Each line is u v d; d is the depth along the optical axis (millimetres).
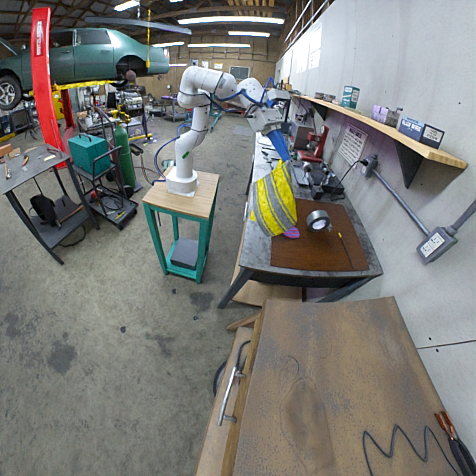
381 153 482
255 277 512
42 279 622
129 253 1146
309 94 1727
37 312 366
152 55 3334
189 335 568
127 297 772
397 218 291
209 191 747
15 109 3319
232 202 1888
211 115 5635
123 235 1316
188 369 336
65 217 1077
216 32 6045
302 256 422
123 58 3154
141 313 677
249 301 683
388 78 424
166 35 6810
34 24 1178
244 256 454
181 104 573
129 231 1374
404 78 316
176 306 771
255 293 732
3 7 1375
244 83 440
